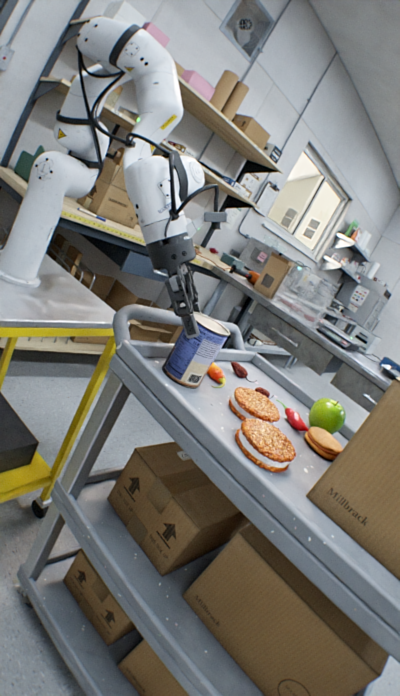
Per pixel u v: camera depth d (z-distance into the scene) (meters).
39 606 0.739
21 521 1.107
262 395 0.702
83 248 2.492
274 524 0.419
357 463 0.459
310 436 0.664
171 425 0.532
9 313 0.676
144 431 1.970
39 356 2.094
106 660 0.699
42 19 1.495
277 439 0.558
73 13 1.539
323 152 3.660
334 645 0.432
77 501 0.715
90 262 2.596
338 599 0.357
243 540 0.554
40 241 0.806
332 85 3.153
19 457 1.024
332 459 0.649
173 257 0.577
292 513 0.407
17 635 0.769
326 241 4.857
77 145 0.757
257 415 0.616
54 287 0.919
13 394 1.674
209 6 1.984
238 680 0.495
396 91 2.993
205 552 0.727
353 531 0.448
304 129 3.265
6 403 1.132
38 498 1.133
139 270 1.917
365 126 3.907
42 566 0.783
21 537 1.053
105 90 0.669
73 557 0.926
